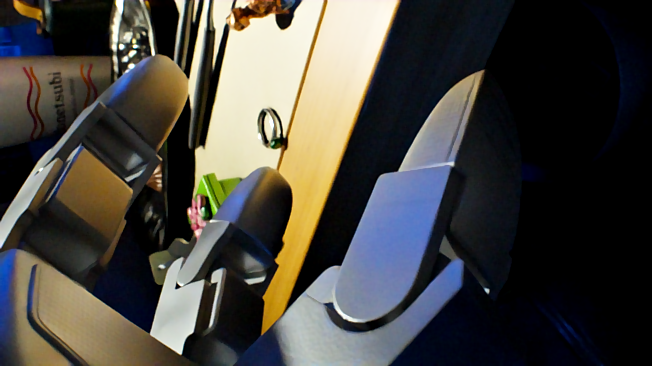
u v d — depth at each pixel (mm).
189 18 339
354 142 228
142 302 681
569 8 670
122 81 150
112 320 100
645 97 631
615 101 649
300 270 284
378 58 201
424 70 219
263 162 296
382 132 234
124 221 136
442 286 63
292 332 74
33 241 119
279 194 186
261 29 273
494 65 721
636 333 837
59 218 113
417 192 78
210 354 148
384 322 67
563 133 656
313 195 257
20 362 70
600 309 879
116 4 456
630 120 614
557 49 604
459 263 64
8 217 119
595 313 867
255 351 76
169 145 411
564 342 817
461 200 76
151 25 370
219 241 166
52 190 115
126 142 145
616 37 567
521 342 75
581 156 681
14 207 122
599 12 583
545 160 742
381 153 245
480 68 241
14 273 86
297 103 259
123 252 734
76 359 79
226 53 314
